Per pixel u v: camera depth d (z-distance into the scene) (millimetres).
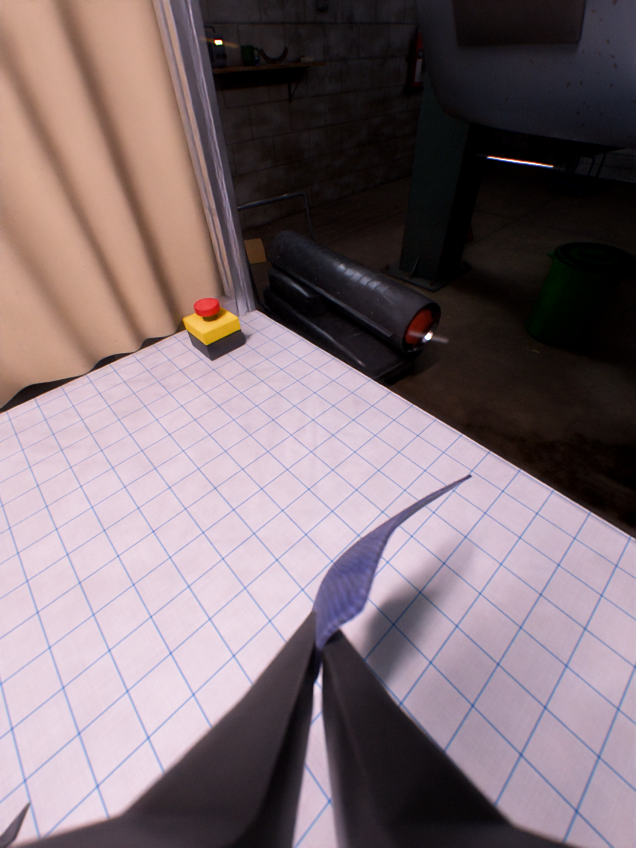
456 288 2207
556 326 1684
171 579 338
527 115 400
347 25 2701
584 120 356
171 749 254
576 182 3434
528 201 3347
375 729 53
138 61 418
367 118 3291
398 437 449
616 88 313
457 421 1439
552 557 339
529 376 1614
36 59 365
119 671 288
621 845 215
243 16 2221
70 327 521
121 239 505
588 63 314
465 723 258
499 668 280
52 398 525
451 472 410
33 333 495
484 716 261
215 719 265
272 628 306
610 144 362
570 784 234
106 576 341
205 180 501
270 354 580
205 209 544
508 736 252
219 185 517
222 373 550
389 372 1444
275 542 360
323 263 1421
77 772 247
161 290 582
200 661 291
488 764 243
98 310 538
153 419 487
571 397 1511
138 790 240
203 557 351
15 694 279
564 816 224
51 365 535
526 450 1326
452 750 248
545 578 326
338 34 2692
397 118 3534
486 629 300
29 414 503
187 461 435
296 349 587
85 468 433
